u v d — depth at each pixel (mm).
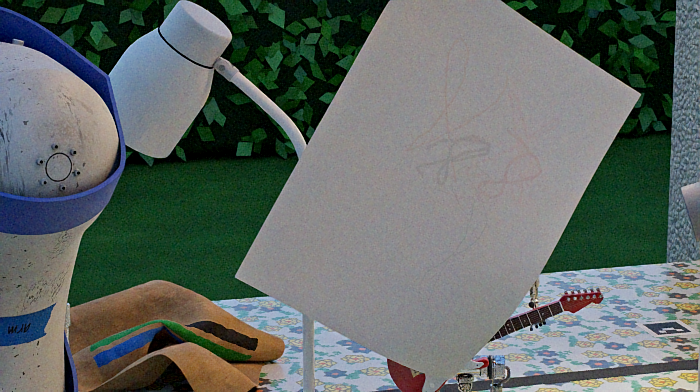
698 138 2542
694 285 1789
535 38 1162
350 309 1157
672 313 1678
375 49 1130
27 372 834
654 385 1447
